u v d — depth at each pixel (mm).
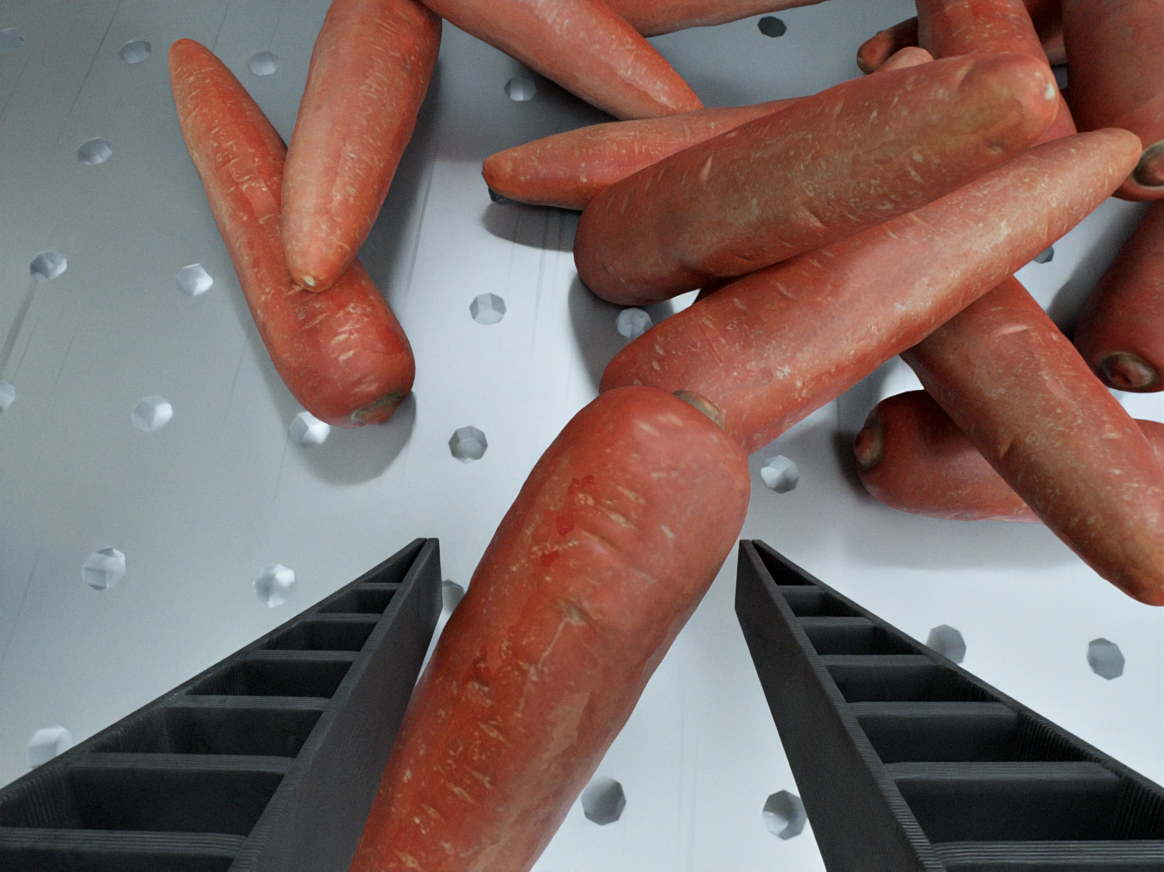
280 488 217
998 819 69
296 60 275
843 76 288
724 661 207
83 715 193
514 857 108
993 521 227
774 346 155
